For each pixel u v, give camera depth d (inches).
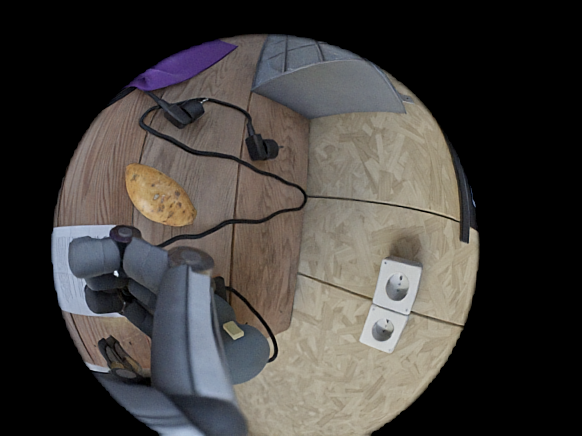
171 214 7.71
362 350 11.80
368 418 9.12
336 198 14.69
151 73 3.99
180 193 7.85
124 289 3.13
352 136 11.65
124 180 7.10
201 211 10.34
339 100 9.51
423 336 7.91
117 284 2.81
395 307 8.72
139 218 8.15
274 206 13.53
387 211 10.57
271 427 20.75
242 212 12.02
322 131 13.62
